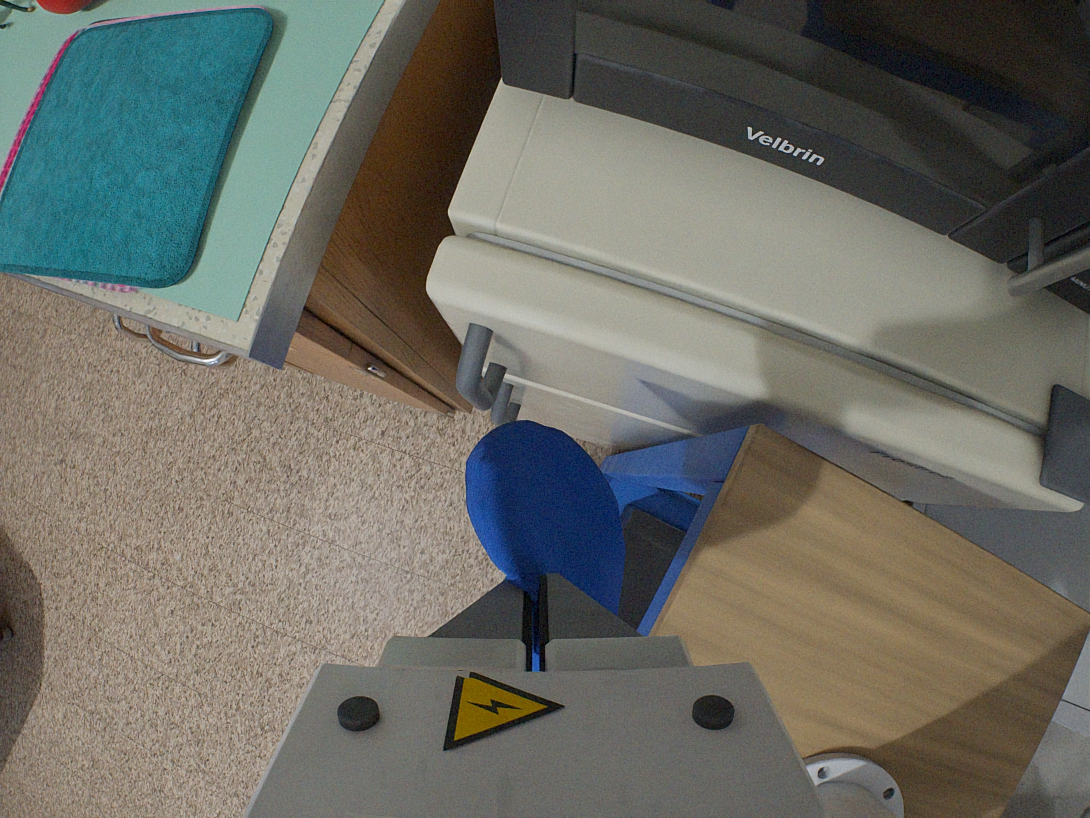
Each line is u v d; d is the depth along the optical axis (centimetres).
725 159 34.0
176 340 120.7
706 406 40.6
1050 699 29.3
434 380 71.5
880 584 30.4
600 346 33.7
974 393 32.8
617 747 7.1
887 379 32.9
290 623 114.3
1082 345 32.8
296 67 29.4
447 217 55.1
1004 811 107.3
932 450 32.6
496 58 51.9
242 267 28.1
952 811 28.6
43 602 114.1
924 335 32.9
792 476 31.1
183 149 27.9
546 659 10.1
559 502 17.3
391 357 53.3
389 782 6.4
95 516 116.5
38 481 117.3
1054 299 33.2
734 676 8.4
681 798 6.1
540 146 34.1
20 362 120.5
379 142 34.7
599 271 34.5
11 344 121.1
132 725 111.2
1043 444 32.4
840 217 33.7
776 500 30.9
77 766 109.5
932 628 30.0
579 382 47.6
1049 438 31.6
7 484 117.2
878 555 30.6
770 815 5.7
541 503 16.6
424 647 10.1
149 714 111.6
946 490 41.7
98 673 112.5
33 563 115.1
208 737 111.3
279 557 115.8
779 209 33.7
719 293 33.2
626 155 34.0
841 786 27.6
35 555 115.4
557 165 34.0
